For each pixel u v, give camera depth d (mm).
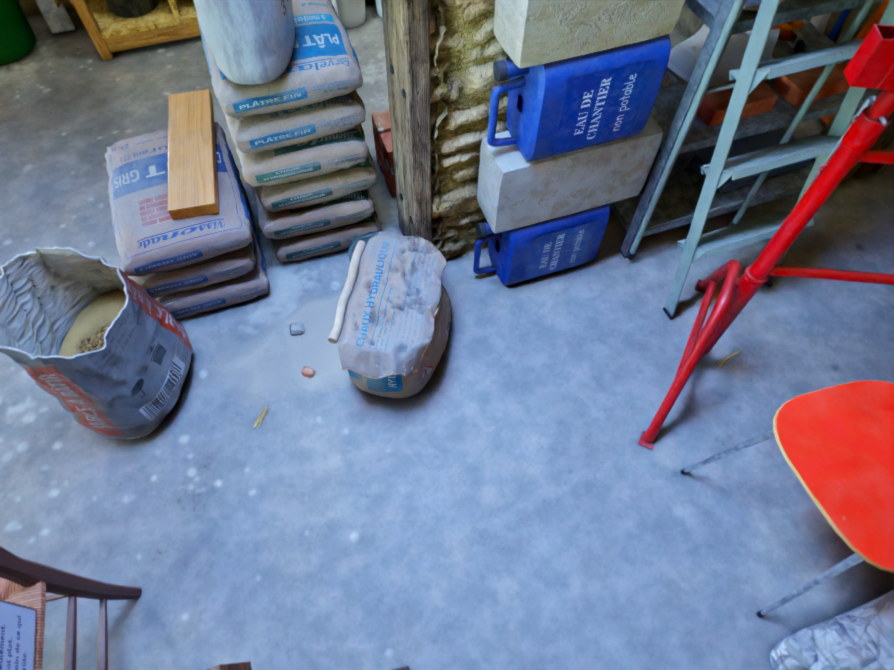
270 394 1795
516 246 1804
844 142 1112
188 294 1855
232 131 1579
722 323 1616
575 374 1834
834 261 2069
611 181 1721
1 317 1371
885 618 1347
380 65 2652
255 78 1400
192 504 1624
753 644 1446
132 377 1537
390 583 1518
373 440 1722
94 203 2210
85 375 1421
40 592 1097
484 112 1581
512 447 1711
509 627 1465
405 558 1550
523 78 1392
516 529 1589
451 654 1434
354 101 1624
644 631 1461
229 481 1657
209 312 1953
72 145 2375
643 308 1964
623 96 1434
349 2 2686
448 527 1592
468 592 1507
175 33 2671
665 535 1581
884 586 1516
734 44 1862
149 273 1701
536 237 1796
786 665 1404
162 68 2638
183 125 1838
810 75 1755
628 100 1451
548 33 1234
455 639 1451
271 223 1870
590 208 1799
